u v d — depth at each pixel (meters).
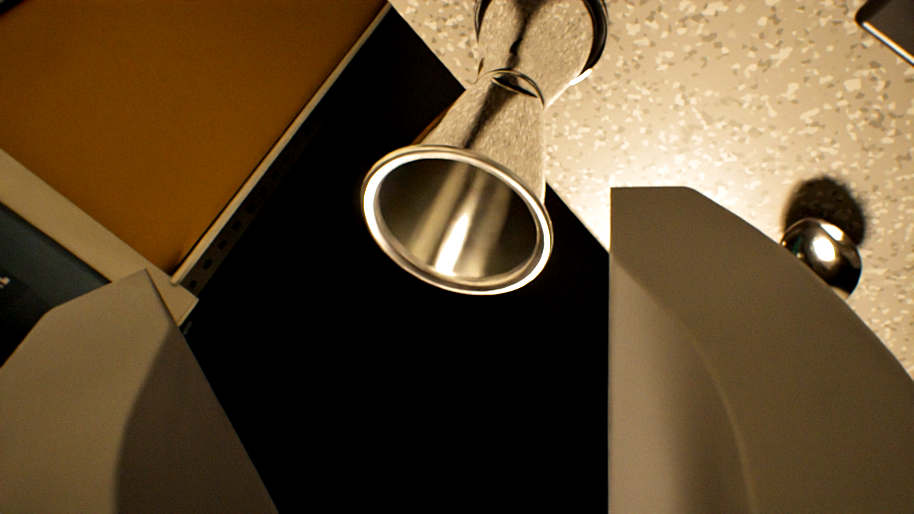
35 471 0.064
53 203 0.622
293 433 2.739
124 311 0.091
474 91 0.178
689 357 0.069
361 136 1.503
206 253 1.179
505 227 0.184
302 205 1.724
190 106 0.786
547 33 0.201
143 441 0.070
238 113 0.832
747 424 0.057
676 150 0.248
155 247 0.699
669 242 0.086
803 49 0.210
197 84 0.802
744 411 0.059
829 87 0.216
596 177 0.267
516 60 0.194
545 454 2.293
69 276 0.631
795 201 0.250
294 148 1.398
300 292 2.006
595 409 2.016
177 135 0.762
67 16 0.708
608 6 0.217
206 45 0.829
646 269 0.080
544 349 1.875
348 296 1.953
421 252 0.179
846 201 0.244
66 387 0.077
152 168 0.728
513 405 2.127
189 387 0.085
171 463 0.076
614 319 0.090
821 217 0.252
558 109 0.250
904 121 0.217
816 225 0.249
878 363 0.062
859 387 0.060
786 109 0.225
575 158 0.263
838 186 0.241
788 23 0.206
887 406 0.058
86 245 0.631
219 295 2.143
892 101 0.214
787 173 0.243
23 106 0.651
